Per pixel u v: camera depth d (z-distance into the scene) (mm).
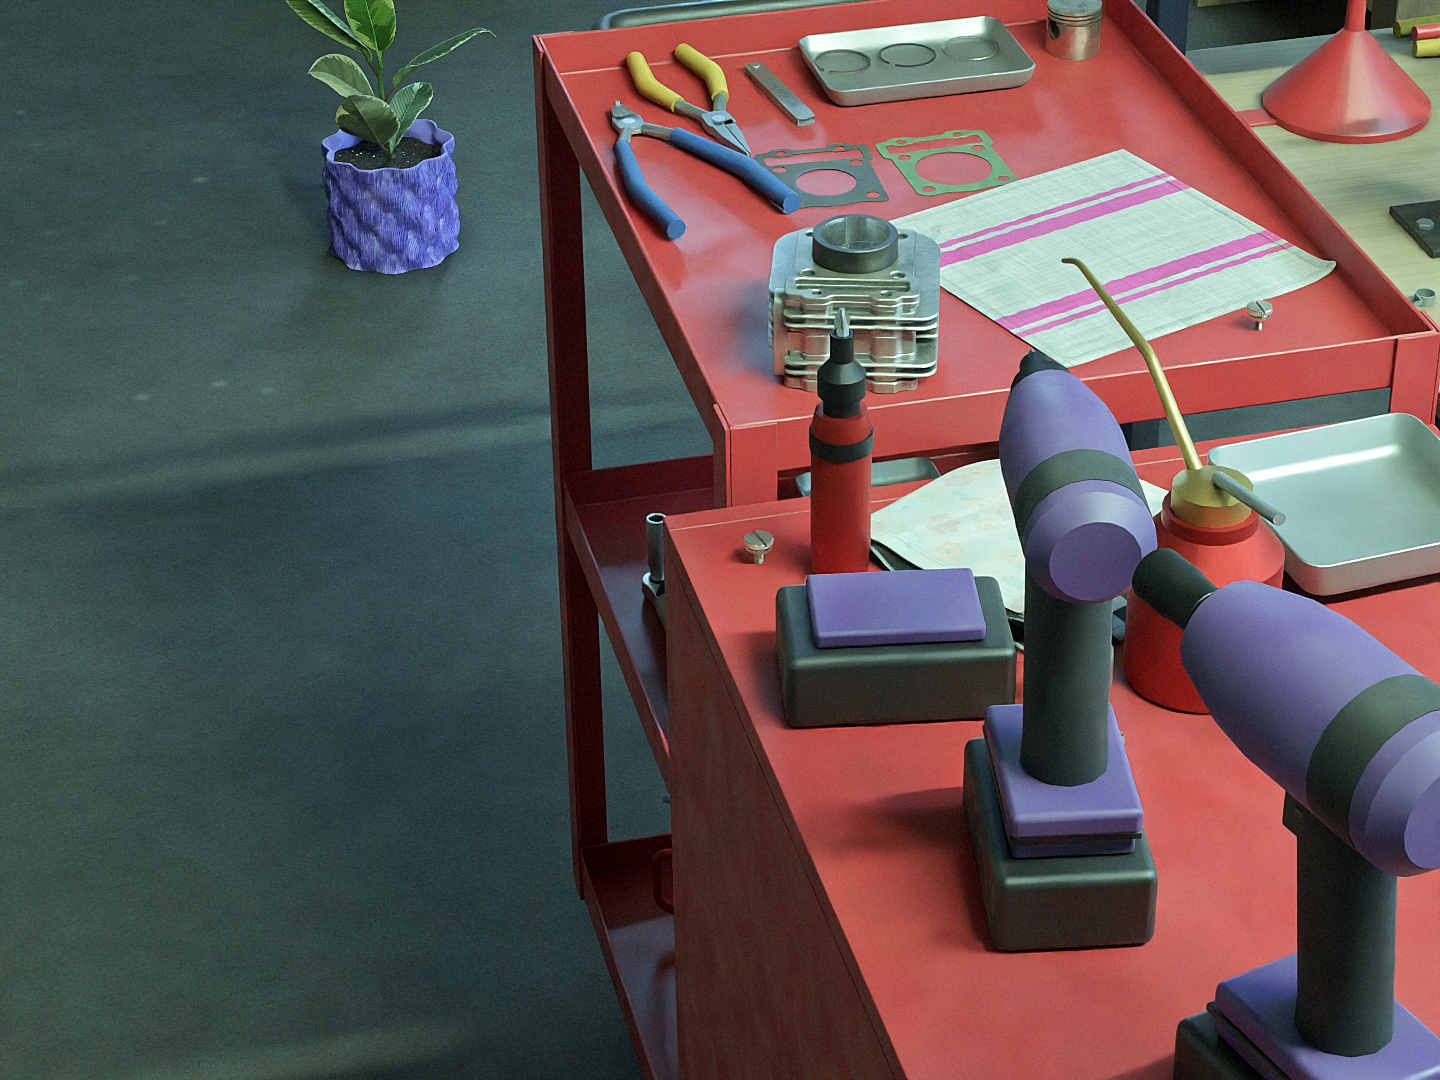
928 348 1842
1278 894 1457
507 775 2955
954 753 1554
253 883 2823
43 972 2722
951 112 2166
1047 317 1910
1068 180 2070
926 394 1836
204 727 3027
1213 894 1458
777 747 1560
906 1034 1378
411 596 3216
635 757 2976
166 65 4359
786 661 1556
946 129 2143
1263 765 1218
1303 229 1998
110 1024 2664
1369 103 2232
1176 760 1546
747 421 1812
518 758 2977
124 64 4364
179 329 3708
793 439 1762
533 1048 2631
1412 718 1163
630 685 2204
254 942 2753
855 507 1657
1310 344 1880
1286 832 1496
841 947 1447
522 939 2751
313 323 3716
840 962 1453
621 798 2922
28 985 2708
